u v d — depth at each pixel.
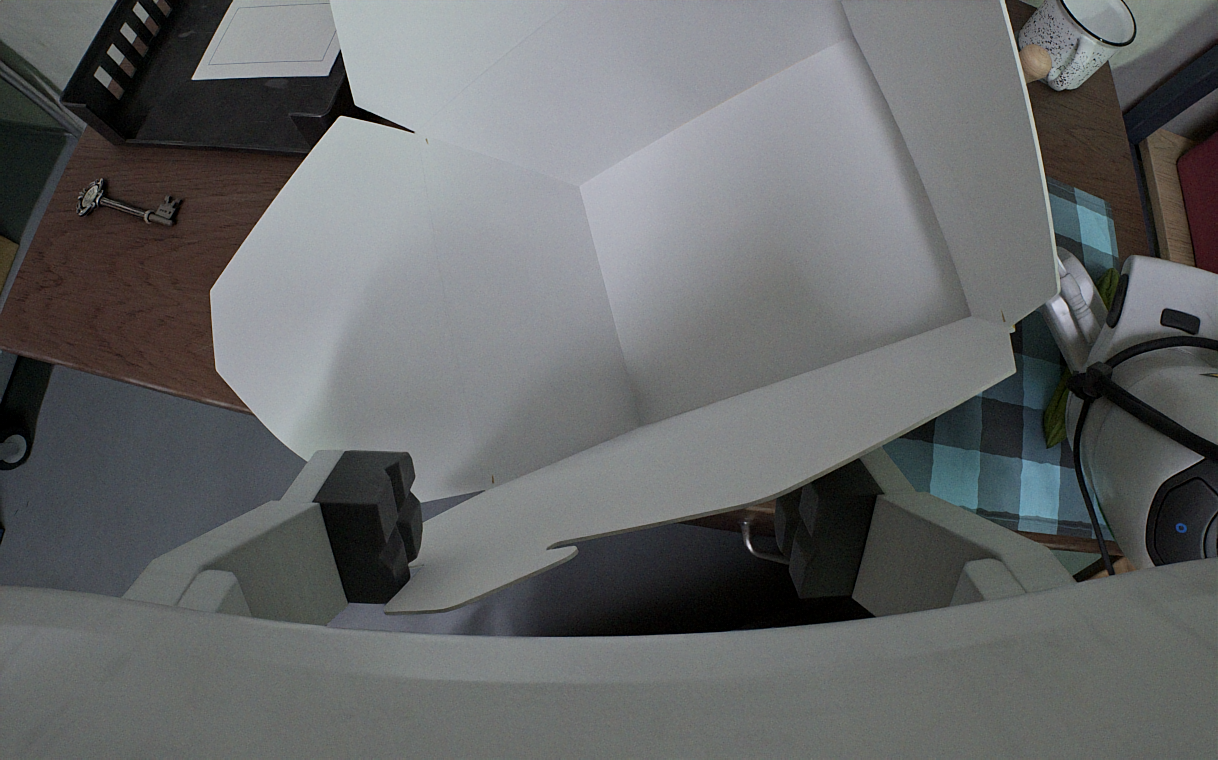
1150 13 0.511
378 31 0.142
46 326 0.383
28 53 0.858
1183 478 0.160
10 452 0.986
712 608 1.093
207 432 1.095
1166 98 0.553
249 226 0.414
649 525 0.071
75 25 0.780
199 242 0.408
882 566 0.081
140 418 1.088
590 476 0.121
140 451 1.072
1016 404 0.423
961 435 0.414
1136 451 0.189
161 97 0.433
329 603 0.082
